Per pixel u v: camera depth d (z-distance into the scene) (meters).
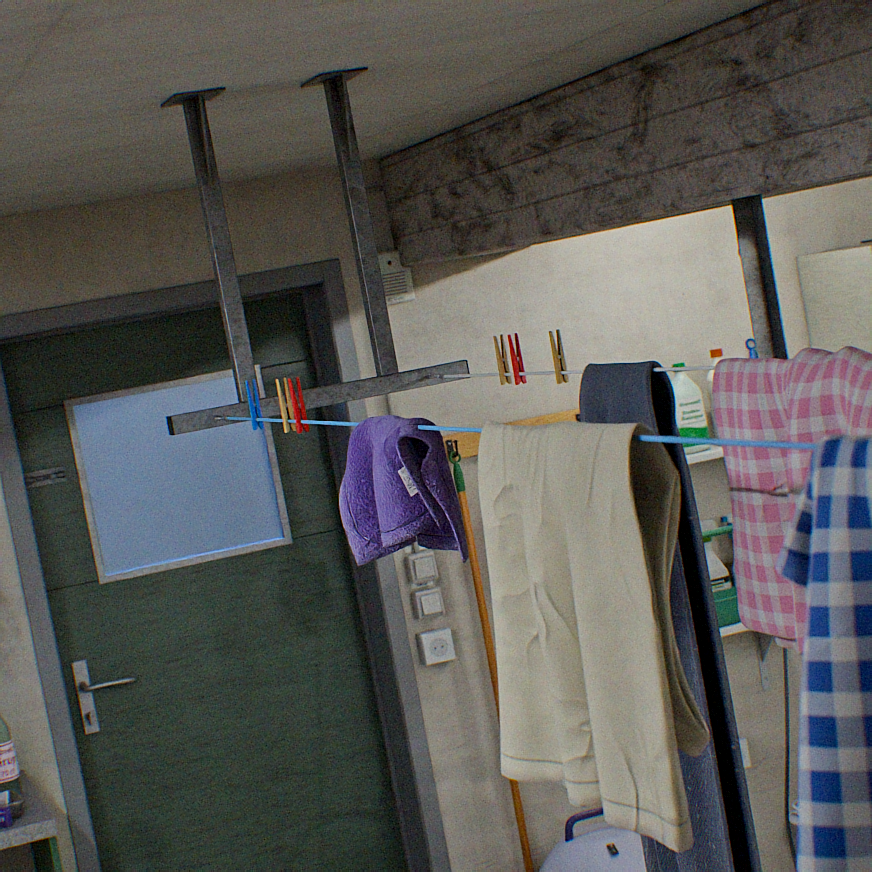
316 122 3.923
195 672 5.399
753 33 3.256
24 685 5.054
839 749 1.222
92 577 5.310
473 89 3.815
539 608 1.735
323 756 5.512
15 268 5.031
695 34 3.453
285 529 5.467
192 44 2.527
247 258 5.214
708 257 5.620
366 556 2.260
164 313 5.328
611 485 1.575
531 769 1.859
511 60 3.407
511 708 1.870
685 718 1.623
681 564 2.357
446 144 4.775
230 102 3.283
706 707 2.368
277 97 3.335
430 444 2.089
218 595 5.415
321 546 5.502
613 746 1.634
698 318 5.613
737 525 2.182
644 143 3.730
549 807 5.497
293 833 5.490
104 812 5.329
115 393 5.318
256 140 4.089
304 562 5.487
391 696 5.431
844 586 1.224
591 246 5.511
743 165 3.377
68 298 5.073
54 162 3.787
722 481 5.644
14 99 2.757
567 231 4.176
